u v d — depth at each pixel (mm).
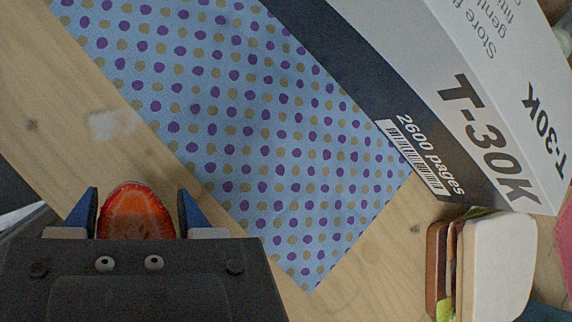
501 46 202
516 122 210
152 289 85
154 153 247
